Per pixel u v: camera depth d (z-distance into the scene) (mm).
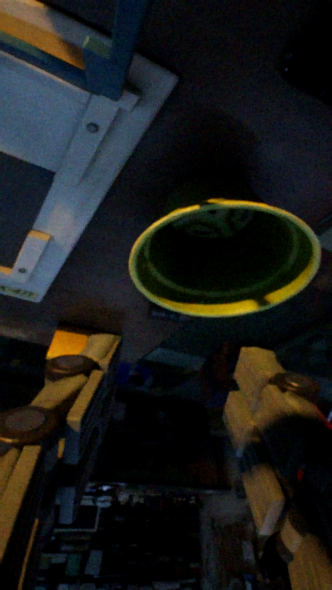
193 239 247
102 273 285
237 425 129
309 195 224
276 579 1824
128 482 2105
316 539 79
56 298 312
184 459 3046
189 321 305
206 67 162
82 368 105
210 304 207
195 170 208
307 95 173
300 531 84
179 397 2714
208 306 206
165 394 2658
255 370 122
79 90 155
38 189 205
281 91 172
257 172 210
